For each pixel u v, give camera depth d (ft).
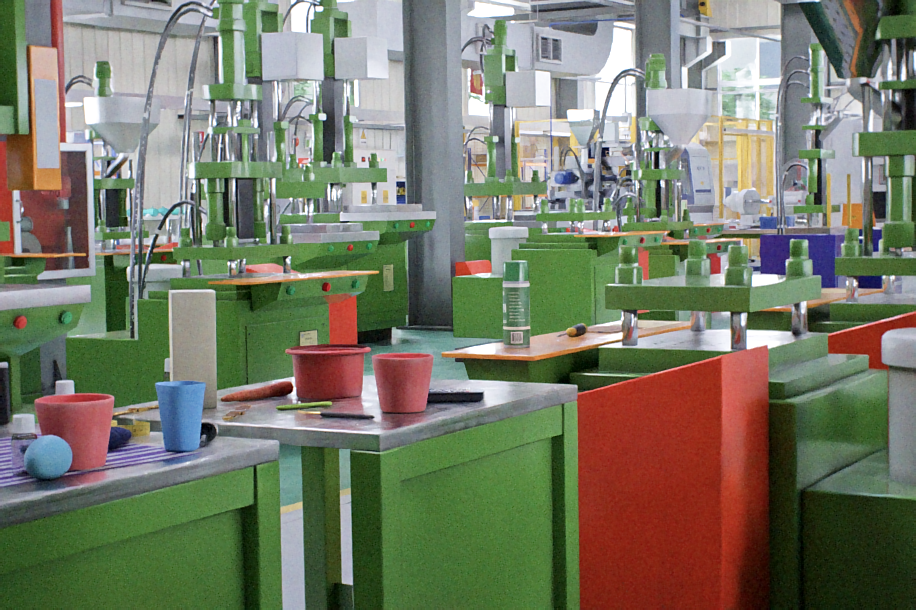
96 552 7.405
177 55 70.762
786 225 48.535
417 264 49.298
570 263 37.811
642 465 11.793
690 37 114.985
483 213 91.461
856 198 55.567
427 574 9.267
